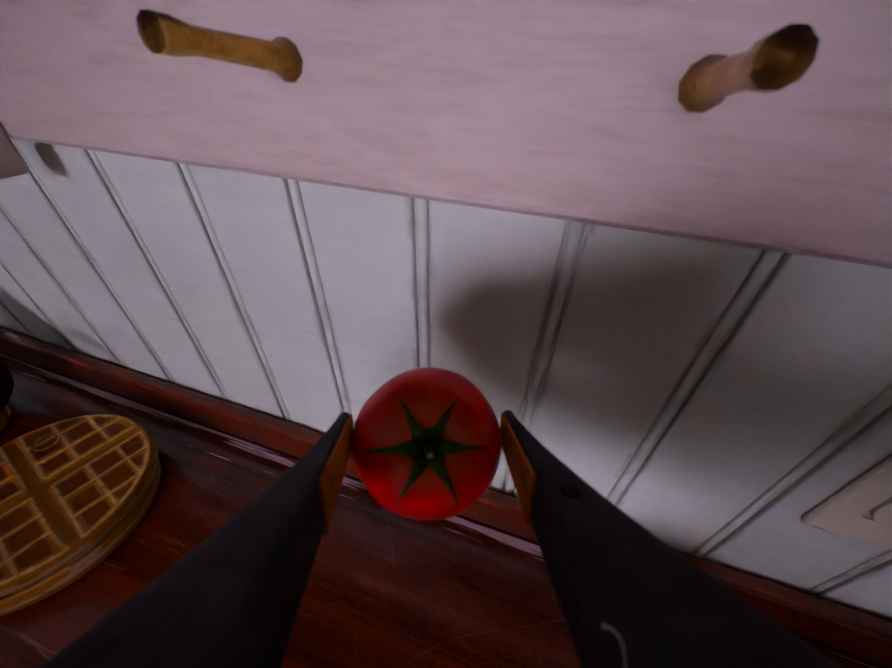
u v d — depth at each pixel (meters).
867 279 0.149
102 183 0.263
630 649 0.060
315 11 0.137
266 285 0.271
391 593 0.308
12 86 0.208
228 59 0.126
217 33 0.120
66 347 0.473
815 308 0.161
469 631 0.290
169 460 0.397
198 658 0.054
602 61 0.119
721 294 0.170
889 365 0.166
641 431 0.239
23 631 0.281
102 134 0.208
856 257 0.129
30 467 0.349
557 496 0.094
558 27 0.118
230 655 0.057
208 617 0.060
